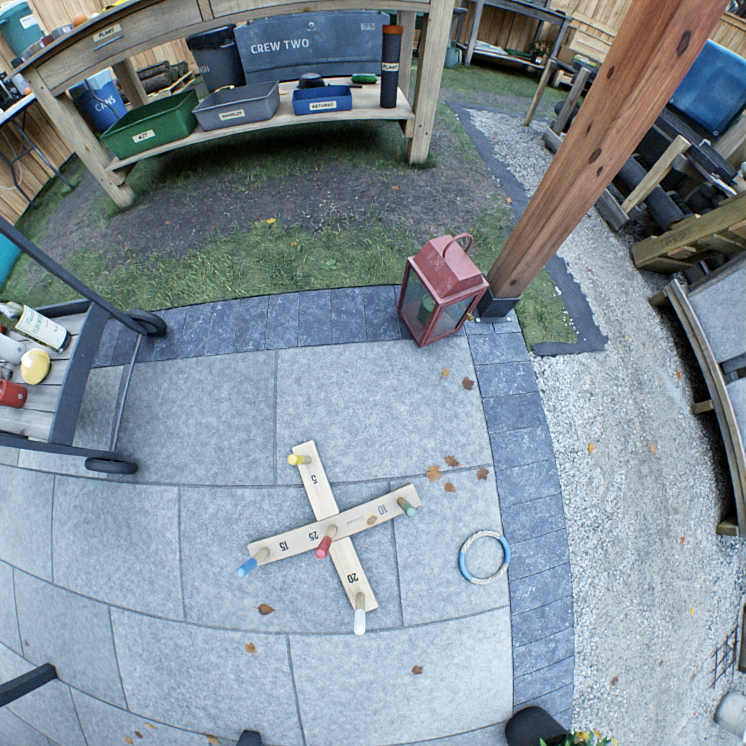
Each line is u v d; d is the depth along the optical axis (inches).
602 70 8.61
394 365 30.04
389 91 34.21
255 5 18.22
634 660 16.16
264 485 25.11
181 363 29.62
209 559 21.95
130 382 28.52
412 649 19.27
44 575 18.10
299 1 18.80
